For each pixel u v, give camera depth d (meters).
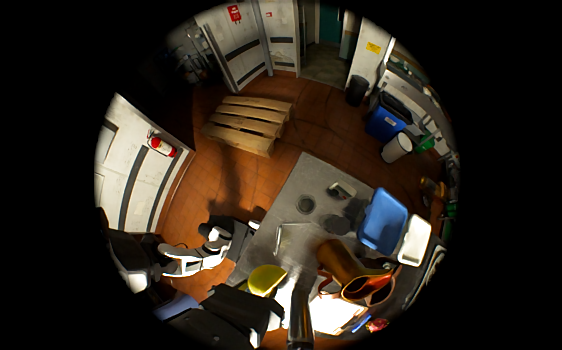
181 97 2.527
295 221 0.384
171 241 1.370
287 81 1.898
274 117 1.400
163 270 0.305
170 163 1.342
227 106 1.604
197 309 0.059
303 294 0.309
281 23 0.865
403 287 0.229
